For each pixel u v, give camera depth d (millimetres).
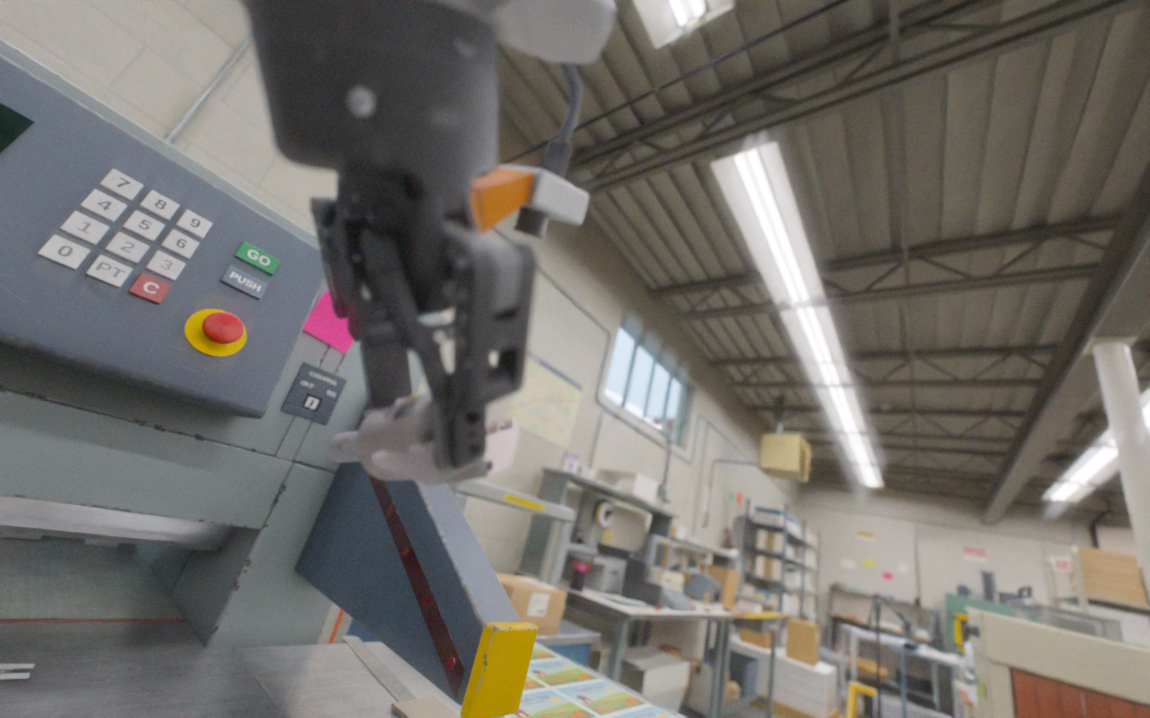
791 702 4064
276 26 115
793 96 2048
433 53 122
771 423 6535
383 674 614
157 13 1361
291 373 652
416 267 149
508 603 460
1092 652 1310
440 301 165
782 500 7378
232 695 472
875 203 2487
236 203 577
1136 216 1850
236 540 648
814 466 7925
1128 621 3068
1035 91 1837
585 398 3057
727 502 5246
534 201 192
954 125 1999
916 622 6647
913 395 3951
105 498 497
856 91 1669
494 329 139
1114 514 5603
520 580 1784
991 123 1955
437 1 118
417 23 117
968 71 1827
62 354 418
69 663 455
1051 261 2572
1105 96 1762
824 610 7348
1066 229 2311
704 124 2311
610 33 1981
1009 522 6533
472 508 2243
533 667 767
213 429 577
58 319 420
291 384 651
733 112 2225
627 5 1897
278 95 124
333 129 123
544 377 2722
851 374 4524
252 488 608
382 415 214
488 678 385
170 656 520
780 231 2457
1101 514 5717
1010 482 4622
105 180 469
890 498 7485
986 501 6359
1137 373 3347
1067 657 1333
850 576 7343
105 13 1271
